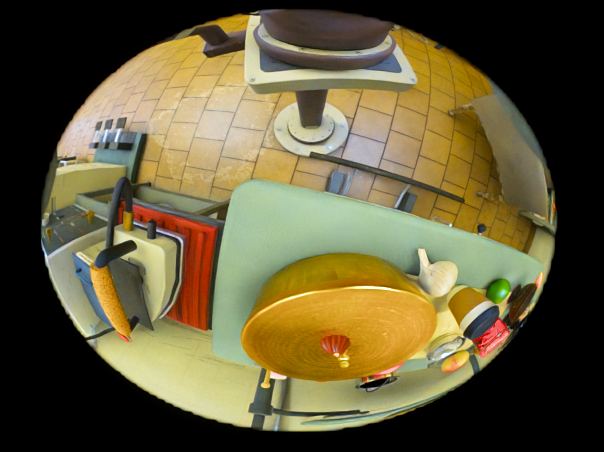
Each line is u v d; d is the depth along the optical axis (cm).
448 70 81.2
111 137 100.1
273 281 23.5
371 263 21.8
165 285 23.8
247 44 12.7
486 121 64.0
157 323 63.9
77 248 36.2
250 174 113.1
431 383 45.7
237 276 26.7
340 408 38.2
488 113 57.6
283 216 24.1
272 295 19.7
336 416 20.9
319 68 13.4
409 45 76.7
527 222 110.6
